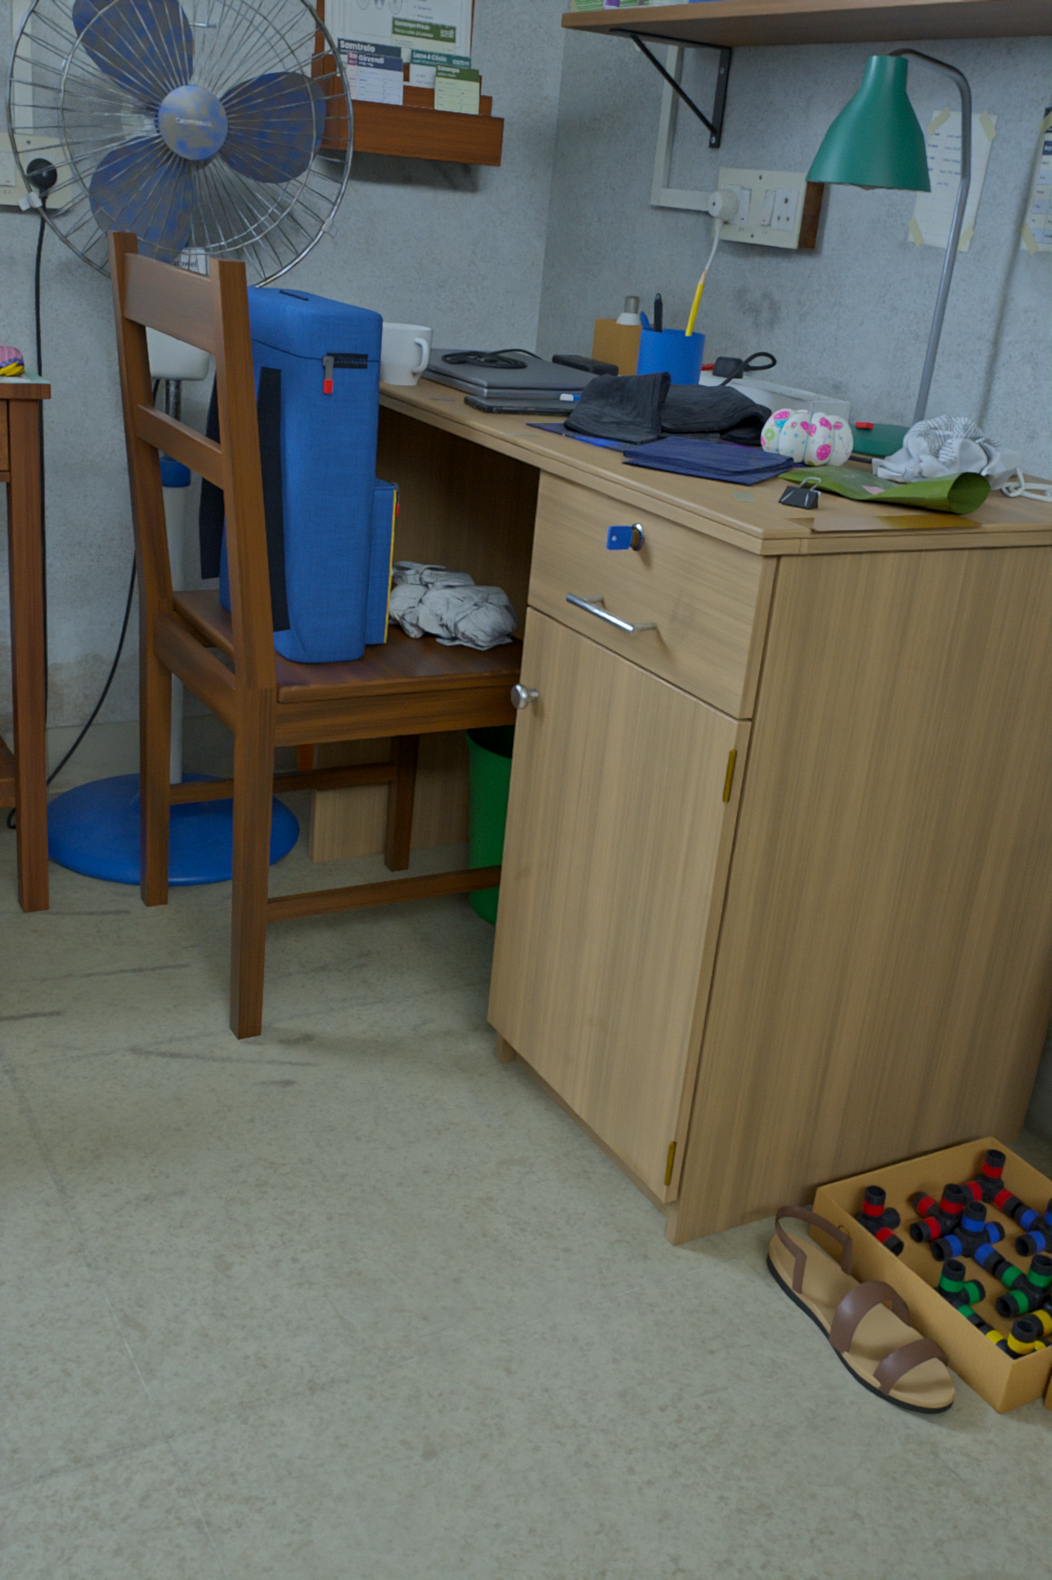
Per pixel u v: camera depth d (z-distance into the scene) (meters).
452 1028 1.939
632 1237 1.585
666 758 1.465
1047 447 1.725
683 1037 1.489
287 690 1.722
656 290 2.337
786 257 2.072
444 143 2.321
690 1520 1.252
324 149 2.359
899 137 1.584
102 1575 1.151
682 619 1.419
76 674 2.468
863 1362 1.424
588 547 1.547
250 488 1.618
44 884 2.114
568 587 1.588
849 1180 1.613
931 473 1.554
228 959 2.050
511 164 2.517
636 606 1.483
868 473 1.533
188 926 2.126
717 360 2.014
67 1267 1.461
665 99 2.249
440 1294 1.476
